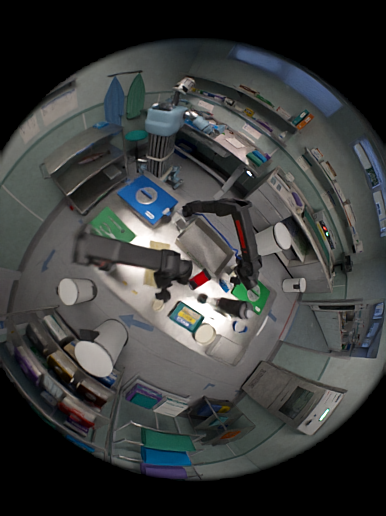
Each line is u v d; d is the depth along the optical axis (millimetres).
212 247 787
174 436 383
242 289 783
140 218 687
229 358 686
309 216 1291
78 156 847
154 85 535
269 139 1097
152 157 1066
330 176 762
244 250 446
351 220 815
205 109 1121
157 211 630
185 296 688
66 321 982
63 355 521
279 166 1345
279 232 1315
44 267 965
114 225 631
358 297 839
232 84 521
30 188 429
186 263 433
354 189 596
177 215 759
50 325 660
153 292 642
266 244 1482
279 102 485
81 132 541
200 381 1358
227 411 1226
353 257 1156
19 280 654
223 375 1472
